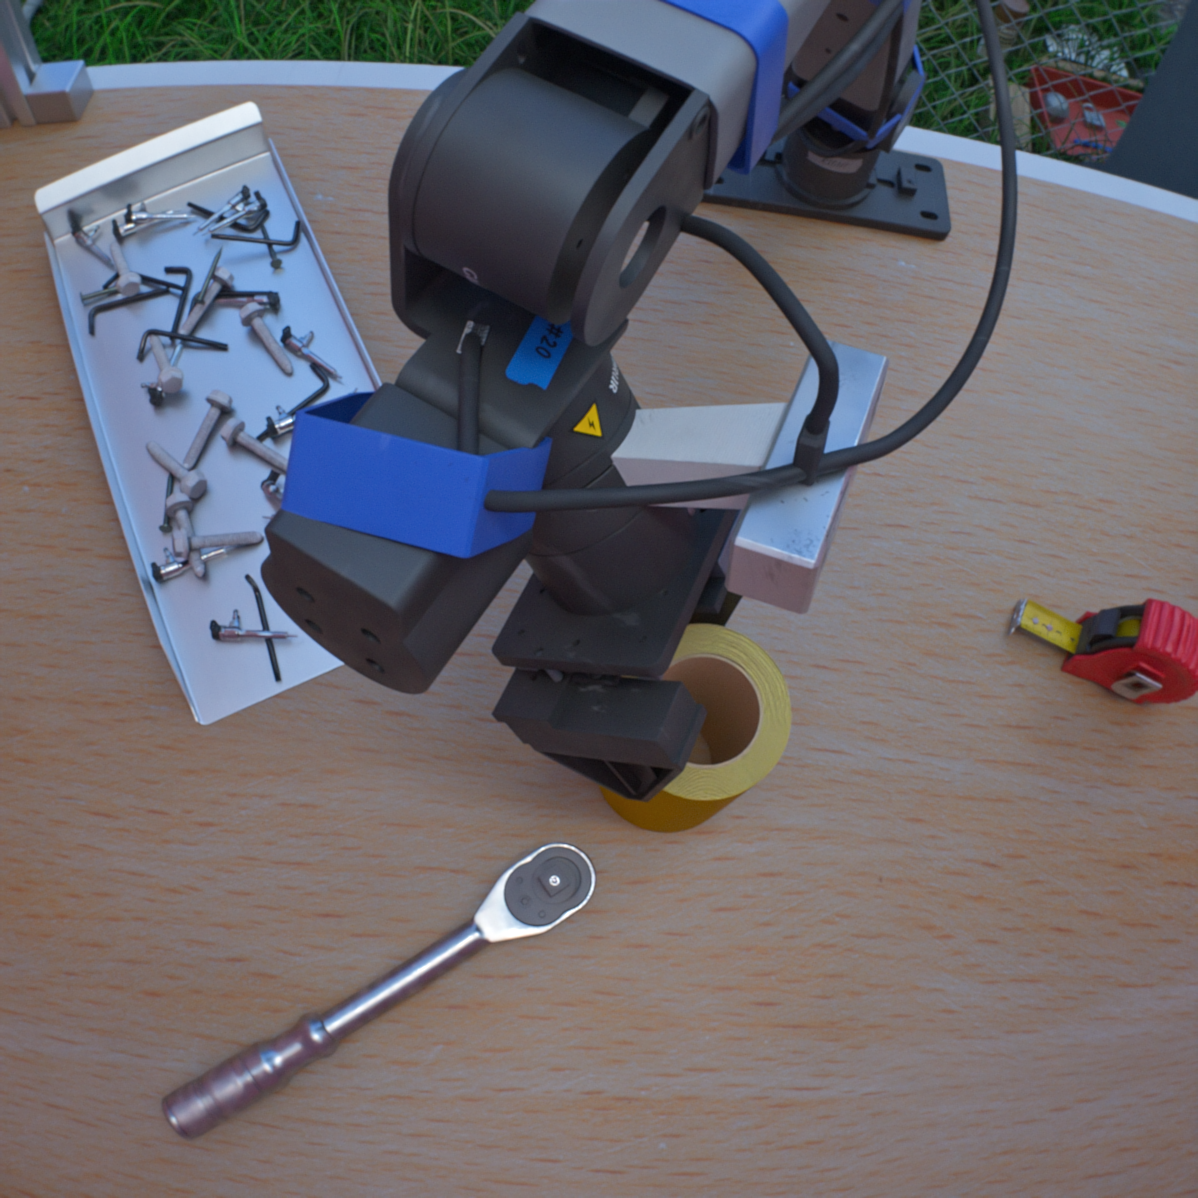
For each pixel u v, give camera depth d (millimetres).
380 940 517
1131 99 1919
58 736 535
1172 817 574
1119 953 544
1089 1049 524
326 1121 483
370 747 551
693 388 640
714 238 273
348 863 529
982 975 535
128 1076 479
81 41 1808
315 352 626
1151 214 739
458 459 256
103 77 703
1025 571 619
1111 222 729
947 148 739
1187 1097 515
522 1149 488
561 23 238
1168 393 678
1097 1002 533
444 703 562
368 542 264
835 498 289
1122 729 590
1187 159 1217
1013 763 577
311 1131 480
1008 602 611
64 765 530
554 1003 515
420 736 555
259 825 531
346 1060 495
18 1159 452
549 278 242
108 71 705
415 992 496
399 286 282
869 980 530
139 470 590
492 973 517
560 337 297
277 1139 477
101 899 509
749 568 289
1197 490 653
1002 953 540
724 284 669
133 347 618
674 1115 500
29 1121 461
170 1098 458
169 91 696
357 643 297
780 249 683
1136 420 666
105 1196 453
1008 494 636
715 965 528
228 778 538
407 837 537
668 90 270
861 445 295
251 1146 474
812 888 545
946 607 606
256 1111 481
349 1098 488
